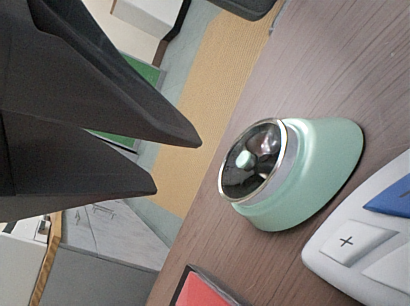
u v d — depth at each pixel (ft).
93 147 0.444
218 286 0.583
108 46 0.345
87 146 0.440
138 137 0.320
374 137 0.447
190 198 5.719
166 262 0.930
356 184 0.438
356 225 0.372
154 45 10.948
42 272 3.607
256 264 0.567
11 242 3.665
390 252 0.340
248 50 5.263
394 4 0.530
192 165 6.061
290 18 0.718
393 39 0.500
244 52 5.370
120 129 0.298
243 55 5.369
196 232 0.811
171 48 10.328
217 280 0.632
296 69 0.628
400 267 0.331
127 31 10.675
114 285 3.813
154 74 9.938
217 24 6.979
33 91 0.230
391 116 0.445
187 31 9.106
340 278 0.374
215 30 6.976
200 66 7.199
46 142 0.412
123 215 6.812
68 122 0.270
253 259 0.579
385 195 0.363
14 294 3.917
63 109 0.255
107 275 3.749
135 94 0.338
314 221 0.474
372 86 0.484
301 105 0.578
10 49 0.197
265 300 0.521
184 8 9.741
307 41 0.636
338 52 0.561
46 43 0.203
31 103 0.240
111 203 7.909
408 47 0.479
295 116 0.582
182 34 9.530
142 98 0.342
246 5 2.326
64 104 0.250
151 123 0.304
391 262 0.336
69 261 3.609
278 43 0.717
